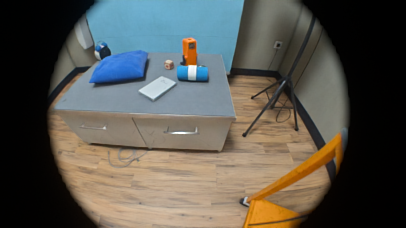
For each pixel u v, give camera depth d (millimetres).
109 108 670
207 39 1126
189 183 847
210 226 682
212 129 755
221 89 807
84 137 881
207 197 791
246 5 1197
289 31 1340
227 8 944
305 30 1155
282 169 915
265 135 1121
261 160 965
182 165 928
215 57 1115
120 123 737
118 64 765
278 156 987
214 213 730
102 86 802
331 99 911
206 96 757
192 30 1075
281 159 969
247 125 1192
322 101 1008
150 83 793
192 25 1046
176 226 677
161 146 918
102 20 987
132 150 991
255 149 1028
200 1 915
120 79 789
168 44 1164
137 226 660
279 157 981
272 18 1263
